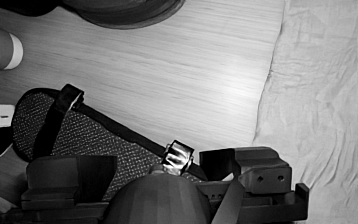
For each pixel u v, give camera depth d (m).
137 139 0.207
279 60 0.198
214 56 0.217
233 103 0.214
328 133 0.191
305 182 0.196
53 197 0.124
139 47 0.237
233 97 0.214
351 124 0.187
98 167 0.163
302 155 0.198
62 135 0.226
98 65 0.250
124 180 0.209
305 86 0.196
